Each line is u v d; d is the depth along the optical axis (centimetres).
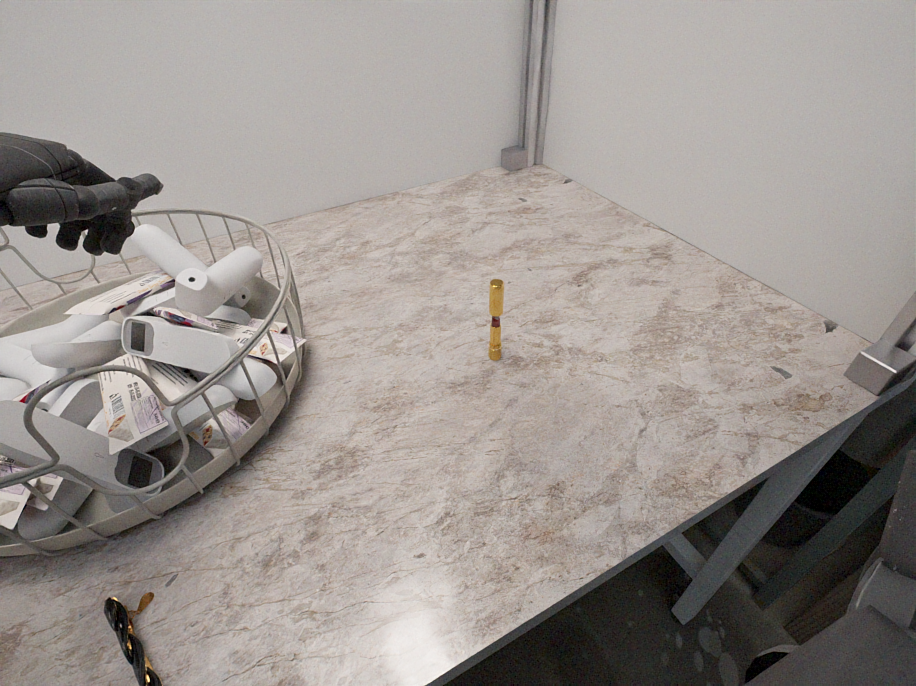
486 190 89.4
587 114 82.1
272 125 74.0
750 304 60.6
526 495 41.7
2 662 33.6
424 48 77.9
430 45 78.0
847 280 54.5
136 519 37.9
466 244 74.7
